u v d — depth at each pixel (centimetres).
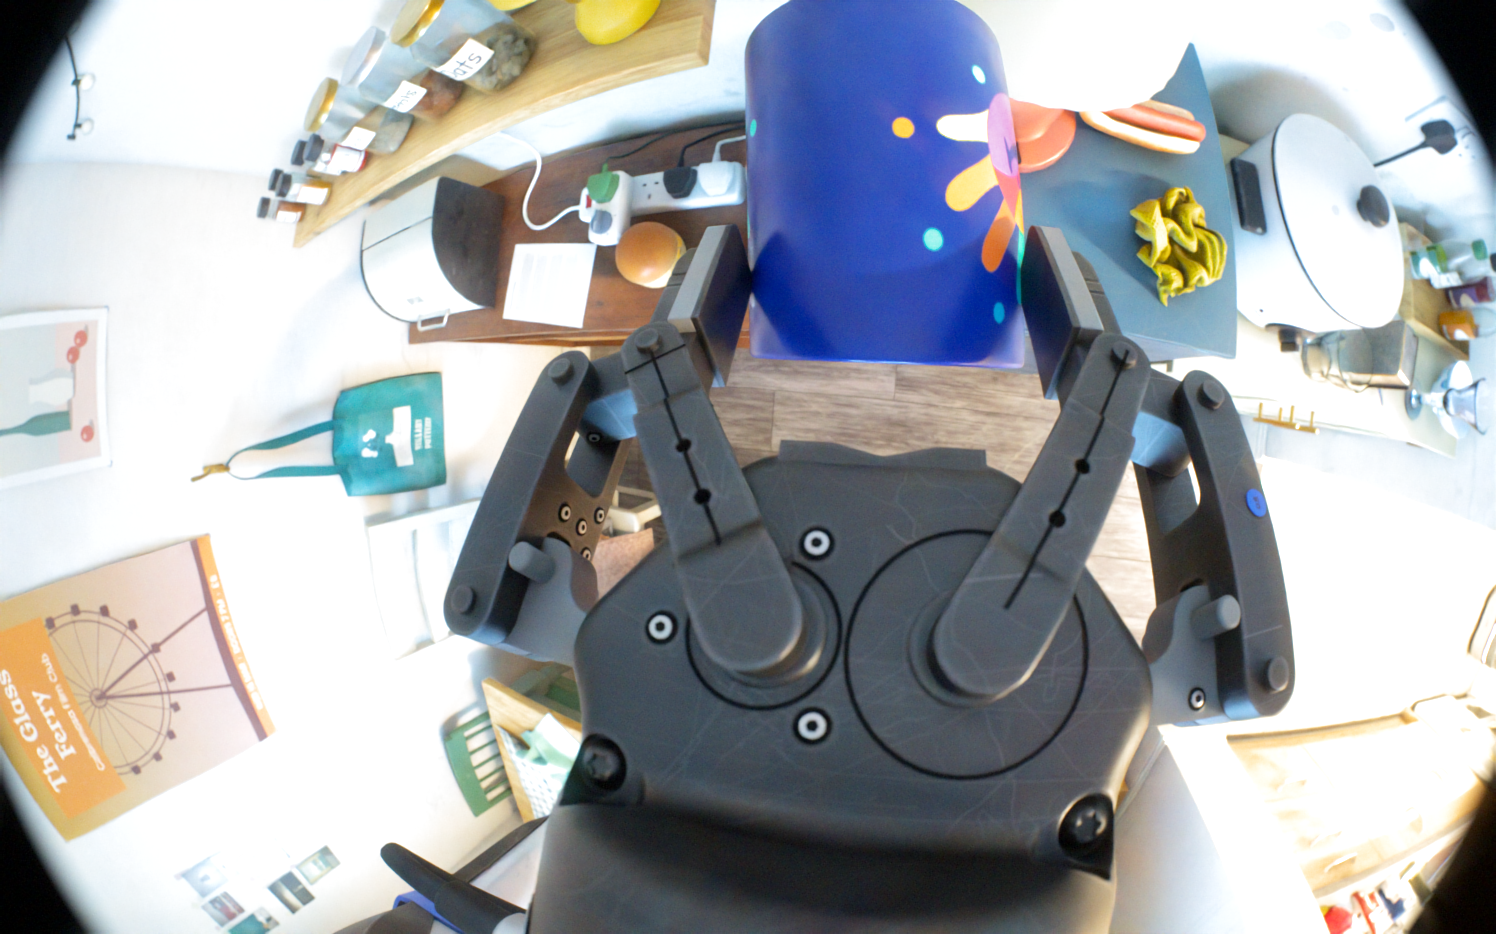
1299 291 22.1
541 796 116.2
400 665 95.6
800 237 10.0
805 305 10.4
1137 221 26.4
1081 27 10.6
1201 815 68.3
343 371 82.0
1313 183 16.0
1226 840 55.8
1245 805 63.0
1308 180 16.3
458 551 113.0
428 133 39.1
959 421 128.8
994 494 6.0
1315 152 14.7
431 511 103.1
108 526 30.2
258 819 50.4
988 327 9.6
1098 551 118.4
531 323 80.0
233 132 32.3
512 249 79.3
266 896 42.6
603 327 74.6
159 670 37.3
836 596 5.8
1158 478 7.0
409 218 67.1
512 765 118.1
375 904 74.0
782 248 10.5
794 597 5.1
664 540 6.9
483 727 123.0
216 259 46.2
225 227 45.8
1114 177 27.5
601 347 166.2
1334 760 58.0
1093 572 119.7
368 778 85.6
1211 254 24.3
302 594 74.8
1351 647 73.5
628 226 66.2
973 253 9.0
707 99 57.8
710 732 5.3
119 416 32.0
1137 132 23.7
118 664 28.1
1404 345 15.7
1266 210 21.9
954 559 5.7
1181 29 8.6
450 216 67.5
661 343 8.7
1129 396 6.0
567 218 73.9
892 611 5.6
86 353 22.9
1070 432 5.5
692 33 27.4
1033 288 9.2
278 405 67.3
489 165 75.2
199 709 44.4
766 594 5.2
